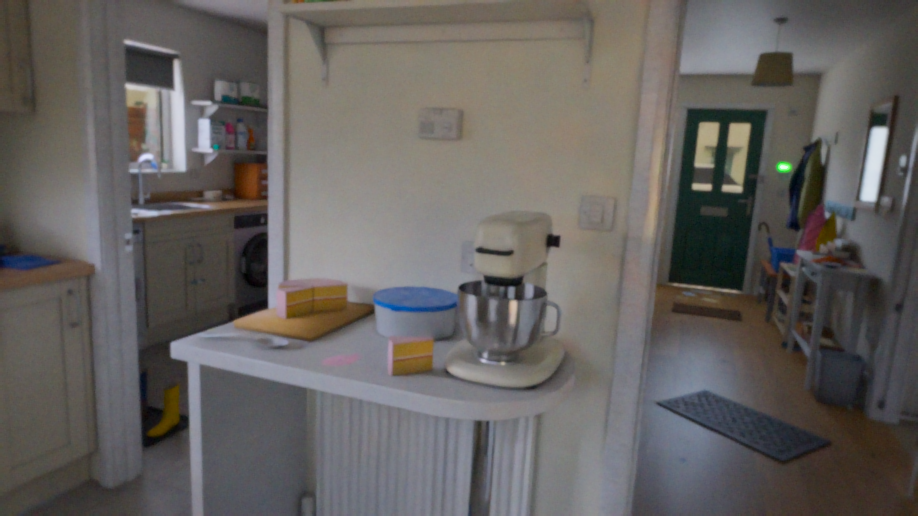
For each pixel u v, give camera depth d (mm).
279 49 1786
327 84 1762
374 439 1773
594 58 1477
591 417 1609
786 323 4723
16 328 2017
